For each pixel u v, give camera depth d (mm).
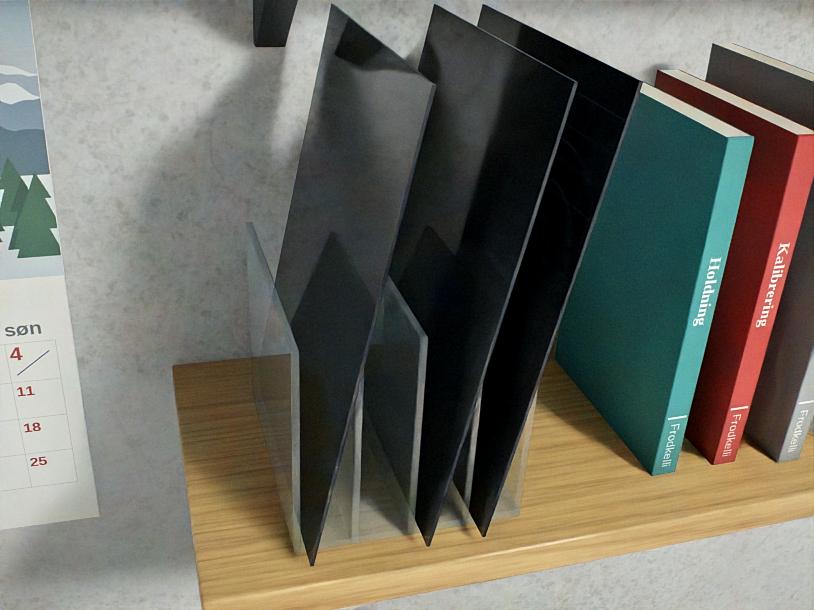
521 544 463
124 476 631
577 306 590
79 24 485
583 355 588
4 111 491
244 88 528
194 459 511
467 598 795
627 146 511
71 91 501
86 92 503
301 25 521
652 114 483
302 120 548
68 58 492
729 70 545
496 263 404
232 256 576
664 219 481
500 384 454
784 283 515
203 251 569
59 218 532
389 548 455
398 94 372
